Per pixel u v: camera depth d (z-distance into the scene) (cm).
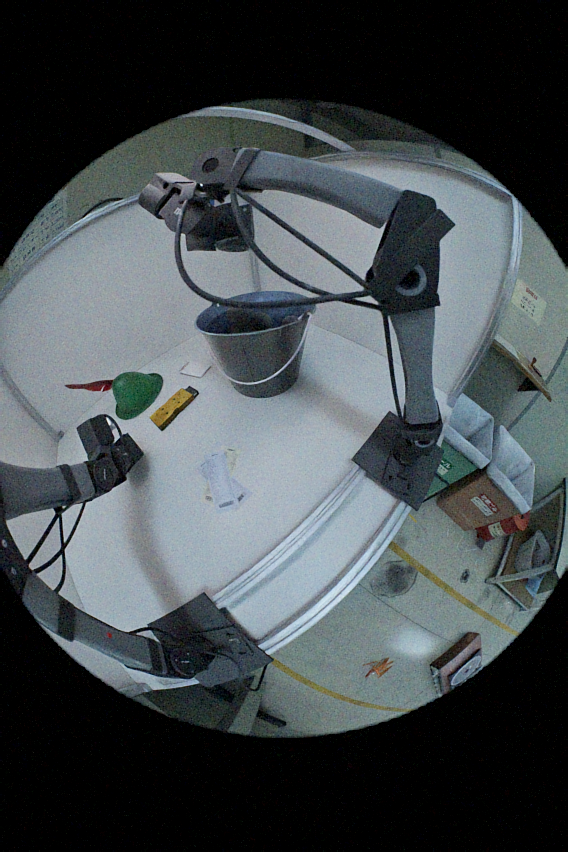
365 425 48.7
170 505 37.6
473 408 77.4
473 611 36.9
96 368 57.3
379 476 36.3
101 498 36.9
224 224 19.5
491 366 63.1
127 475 42.0
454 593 55.8
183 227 14.0
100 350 55.1
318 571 28.8
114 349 60.3
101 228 22.7
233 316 50.2
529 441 51.1
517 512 40.8
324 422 50.1
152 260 49.5
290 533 33.9
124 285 47.8
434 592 62.3
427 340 17.0
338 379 60.2
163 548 31.1
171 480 41.5
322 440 46.8
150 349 74.3
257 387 51.8
